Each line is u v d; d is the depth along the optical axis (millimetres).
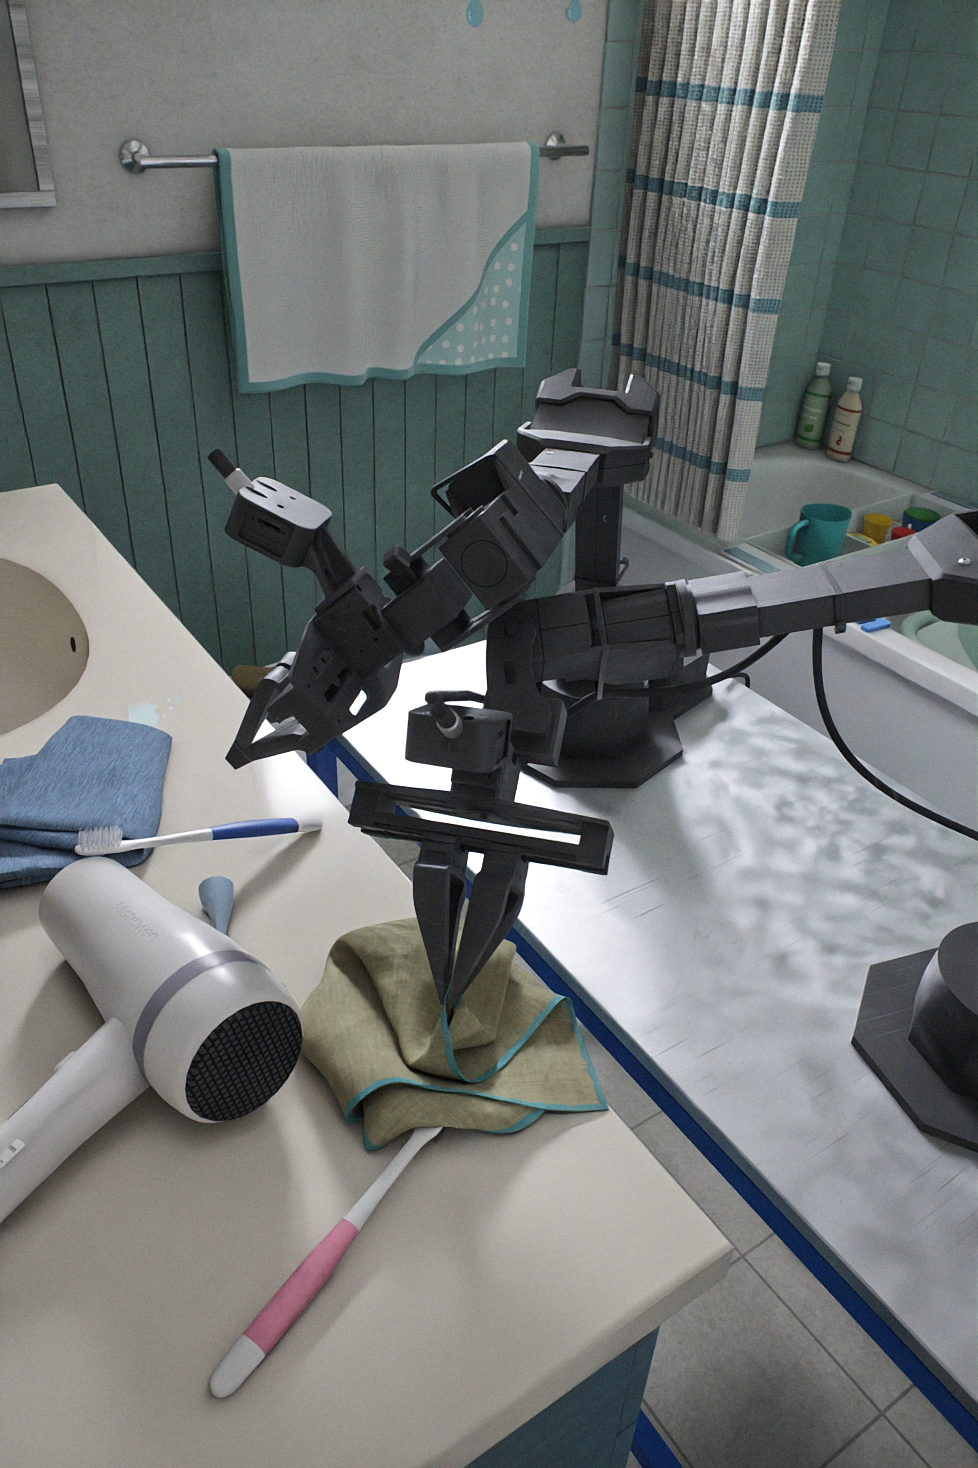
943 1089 802
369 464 2208
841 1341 1343
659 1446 1050
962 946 825
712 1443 1240
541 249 2191
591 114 2113
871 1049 831
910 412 2620
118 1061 571
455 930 620
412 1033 627
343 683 643
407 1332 509
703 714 1243
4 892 748
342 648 615
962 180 2355
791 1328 1354
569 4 1979
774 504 2819
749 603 613
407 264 1928
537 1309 521
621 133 2162
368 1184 573
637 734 1157
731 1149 769
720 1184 1518
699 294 2069
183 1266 532
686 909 967
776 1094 803
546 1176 581
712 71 1905
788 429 2878
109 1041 577
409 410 2199
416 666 1308
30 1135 543
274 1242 544
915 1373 670
